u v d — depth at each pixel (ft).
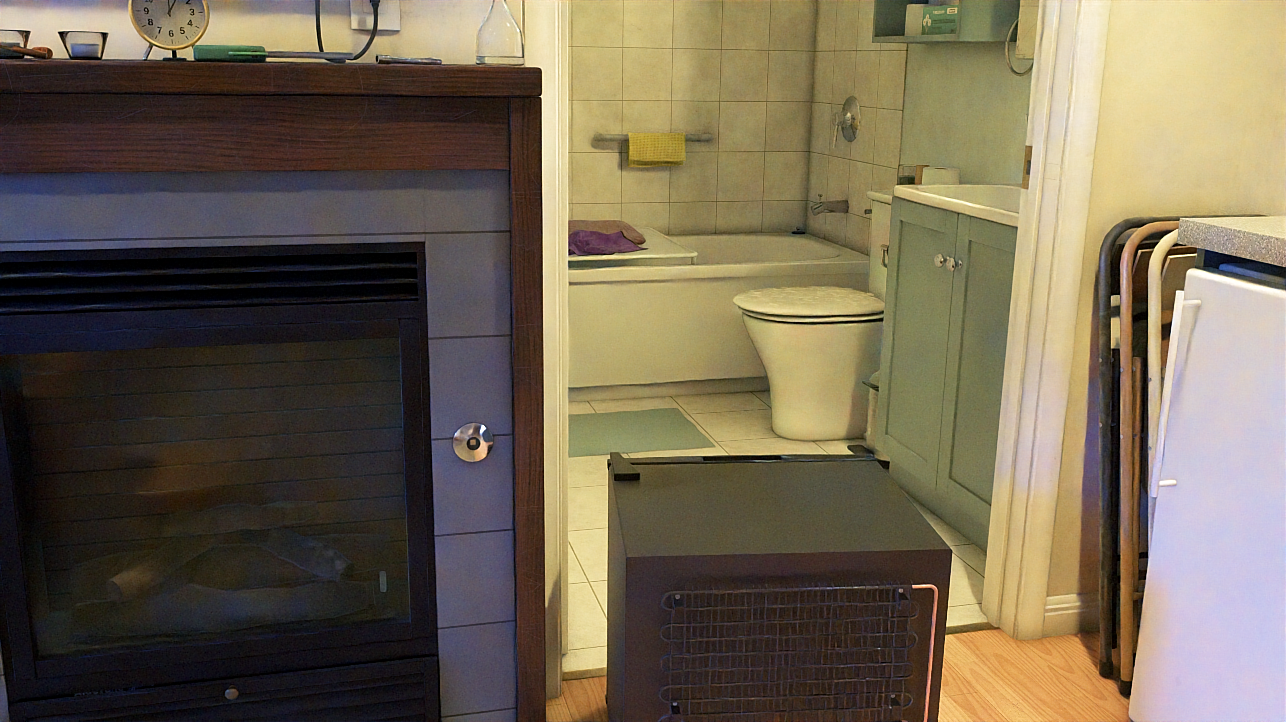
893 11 12.350
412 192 5.289
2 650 5.329
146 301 5.141
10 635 5.315
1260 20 7.263
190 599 5.662
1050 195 7.260
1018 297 7.593
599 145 14.977
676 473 6.417
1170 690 6.360
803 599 5.466
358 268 5.323
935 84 12.419
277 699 5.707
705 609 5.354
